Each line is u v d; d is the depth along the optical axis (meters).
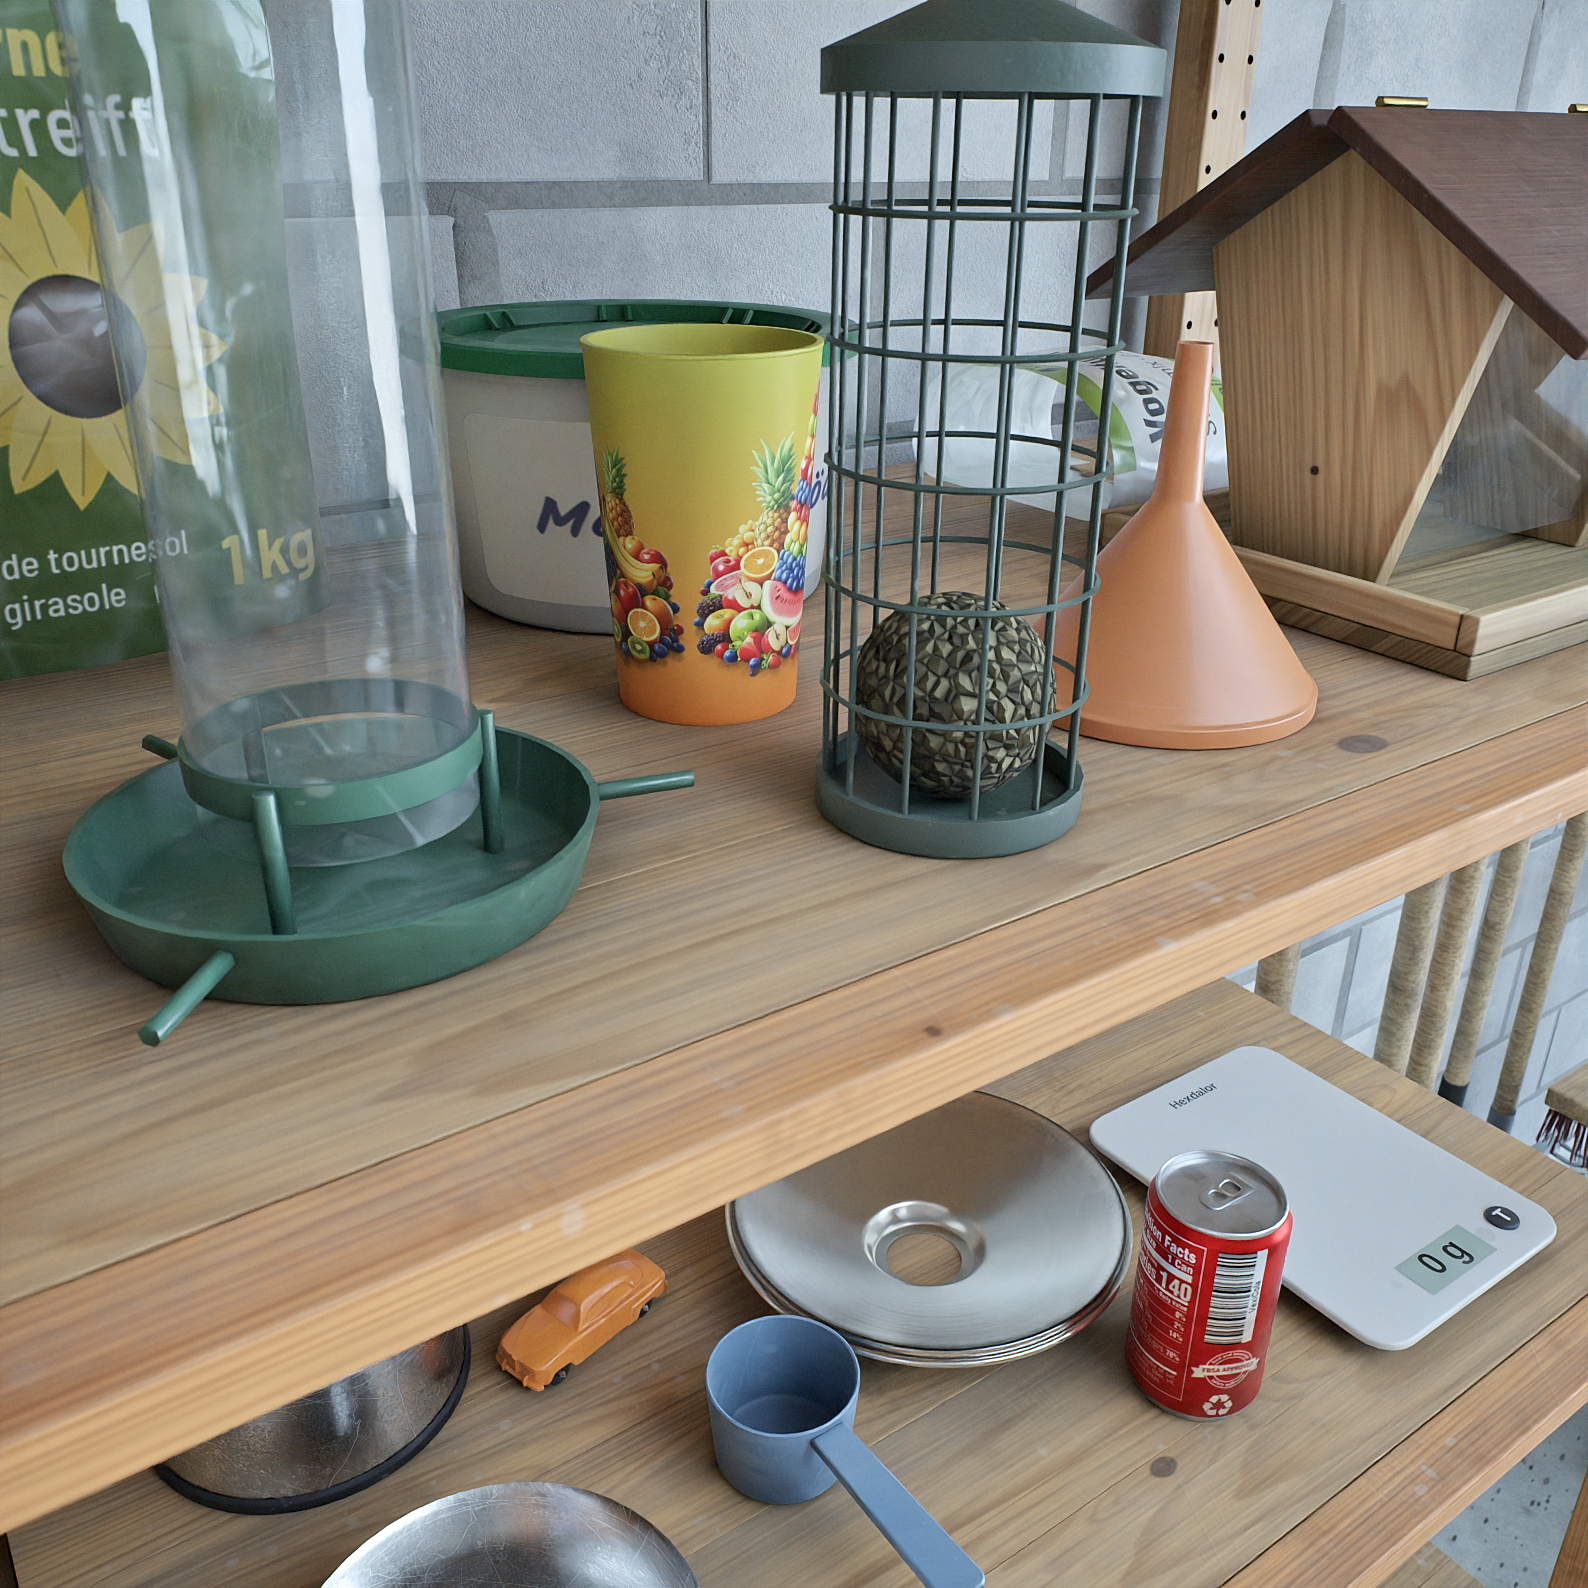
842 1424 0.640
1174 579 0.491
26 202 0.492
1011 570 0.681
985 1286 0.759
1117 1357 0.738
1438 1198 0.825
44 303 0.492
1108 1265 0.742
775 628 0.492
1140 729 0.482
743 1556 0.632
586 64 0.721
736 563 0.471
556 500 0.558
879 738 0.414
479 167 0.708
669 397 0.445
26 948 0.358
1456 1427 0.700
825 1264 0.765
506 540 0.578
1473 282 0.535
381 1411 0.661
